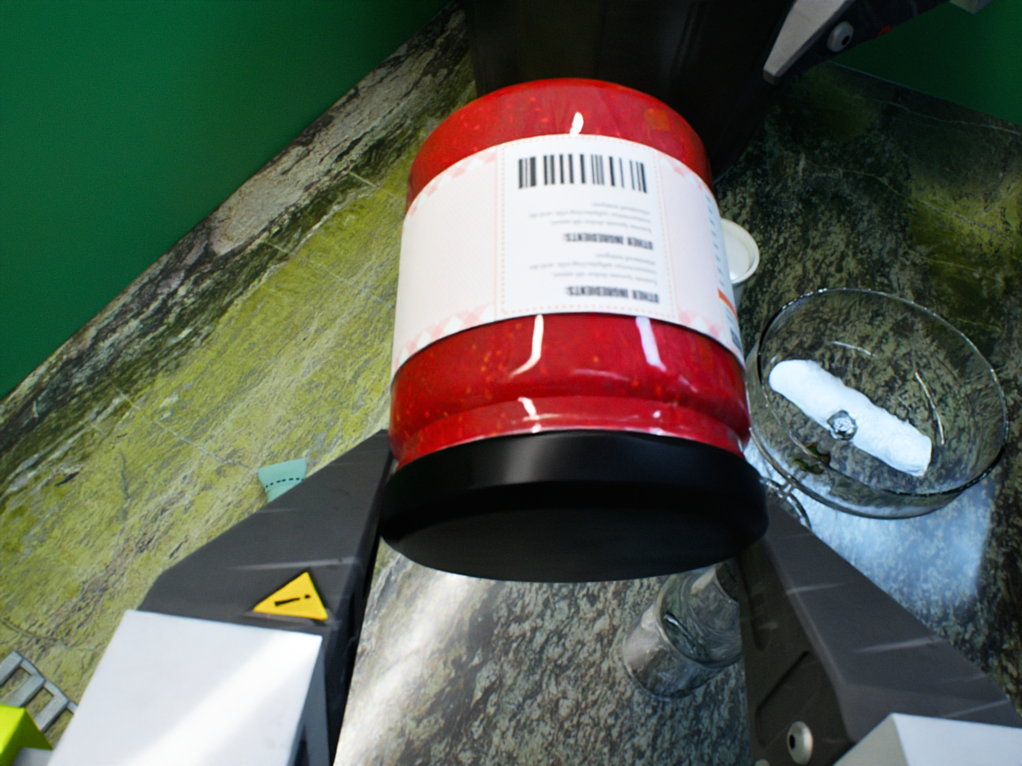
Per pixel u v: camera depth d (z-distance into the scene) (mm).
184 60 476
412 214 135
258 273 531
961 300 539
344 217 565
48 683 370
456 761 360
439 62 681
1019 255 567
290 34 554
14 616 391
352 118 632
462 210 121
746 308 528
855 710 95
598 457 95
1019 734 86
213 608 94
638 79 450
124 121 456
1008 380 500
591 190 115
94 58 419
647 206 116
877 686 98
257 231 554
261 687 77
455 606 403
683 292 112
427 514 105
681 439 100
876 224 581
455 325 111
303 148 608
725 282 124
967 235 578
